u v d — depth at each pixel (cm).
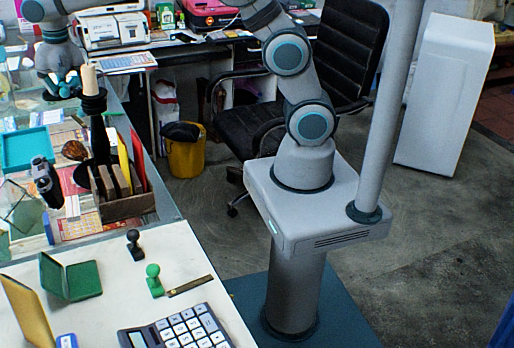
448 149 273.4
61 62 100.5
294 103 106.7
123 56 235.3
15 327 80.2
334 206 112.6
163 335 78.4
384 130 95.3
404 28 82.9
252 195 123.5
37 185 102.4
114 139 133.0
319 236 106.1
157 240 100.8
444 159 277.7
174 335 79.2
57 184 108.5
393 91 90.1
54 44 104.5
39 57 105.0
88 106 105.6
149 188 106.1
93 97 104.4
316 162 112.3
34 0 90.5
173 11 260.9
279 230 107.4
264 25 96.1
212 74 306.9
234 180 271.3
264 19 95.4
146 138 274.6
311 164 112.4
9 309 83.3
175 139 251.0
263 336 151.6
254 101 319.1
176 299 87.8
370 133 98.1
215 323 81.8
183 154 261.5
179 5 277.0
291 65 99.2
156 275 86.0
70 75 196.8
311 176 114.5
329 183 120.1
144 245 99.3
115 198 101.9
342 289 169.9
